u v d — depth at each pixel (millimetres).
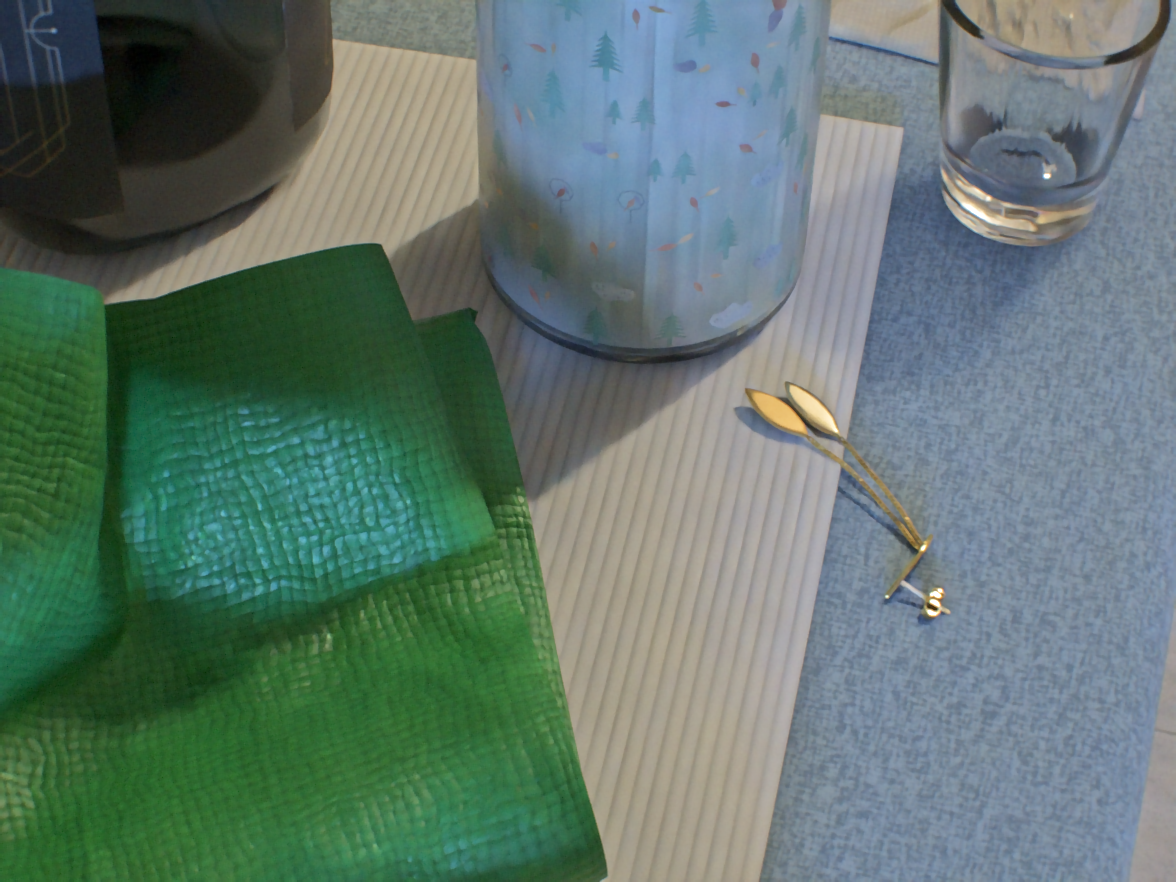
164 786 430
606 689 463
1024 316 532
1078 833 447
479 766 419
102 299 432
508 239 505
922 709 465
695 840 441
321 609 464
